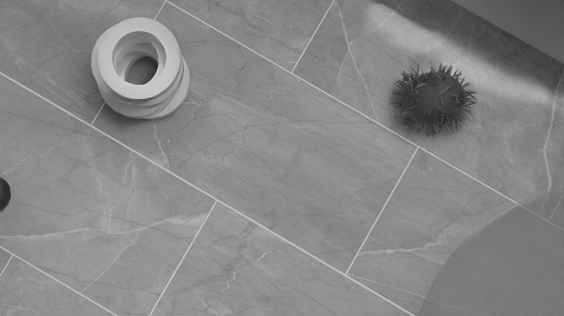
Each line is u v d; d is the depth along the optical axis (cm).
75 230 81.1
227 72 82.1
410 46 82.2
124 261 80.8
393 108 81.8
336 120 81.7
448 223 81.0
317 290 80.6
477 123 81.7
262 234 81.0
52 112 81.9
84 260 80.9
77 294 80.6
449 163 81.4
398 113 81.8
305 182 81.3
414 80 79.1
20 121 81.9
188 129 81.7
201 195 81.3
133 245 80.9
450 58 82.1
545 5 82.6
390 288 80.5
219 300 80.5
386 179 81.3
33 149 81.7
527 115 81.7
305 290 80.6
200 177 81.4
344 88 82.0
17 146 81.7
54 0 82.7
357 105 81.8
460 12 82.5
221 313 80.4
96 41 82.4
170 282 80.7
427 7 82.5
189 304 80.5
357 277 80.6
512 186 81.2
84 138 81.7
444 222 81.0
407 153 81.5
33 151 81.6
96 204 81.2
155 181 81.4
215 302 80.5
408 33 82.3
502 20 82.5
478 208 81.1
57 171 81.5
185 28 82.5
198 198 81.2
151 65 82.2
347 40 82.3
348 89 81.9
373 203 81.1
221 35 82.4
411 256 80.7
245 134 81.7
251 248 80.9
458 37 82.3
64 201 81.3
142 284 80.7
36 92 82.1
